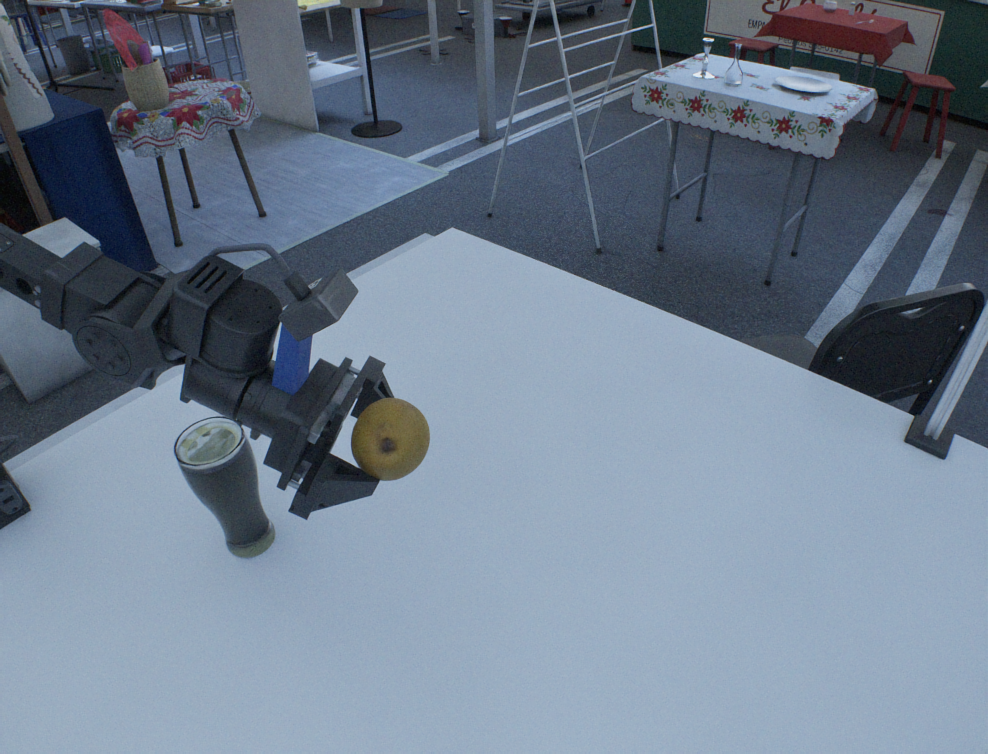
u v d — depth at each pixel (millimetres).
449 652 653
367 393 556
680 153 3833
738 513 780
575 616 681
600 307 1134
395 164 3755
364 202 3355
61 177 2378
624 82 5068
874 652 630
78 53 6104
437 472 845
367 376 549
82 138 2381
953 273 2736
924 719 570
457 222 3151
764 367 997
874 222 3122
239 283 479
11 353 2059
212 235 3124
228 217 3276
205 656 648
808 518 769
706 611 679
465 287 1193
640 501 800
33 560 738
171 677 629
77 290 472
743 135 2300
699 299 2585
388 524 781
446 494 816
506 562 736
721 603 686
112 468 857
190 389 496
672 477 829
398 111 4563
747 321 2462
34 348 2116
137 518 790
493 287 1191
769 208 3237
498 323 1102
